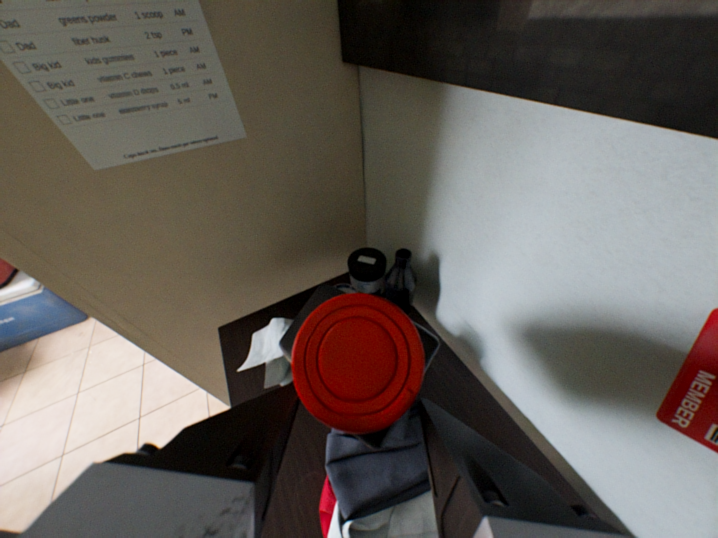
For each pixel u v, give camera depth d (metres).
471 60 0.227
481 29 0.209
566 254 0.252
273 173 0.475
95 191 0.368
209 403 1.229
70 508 0.055
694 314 0.188
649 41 0.138
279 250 0.592
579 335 0.273
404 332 0.109
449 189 0.359
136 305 0.507
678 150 0.165
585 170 0.212
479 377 0.479
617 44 0.148
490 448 0.097
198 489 0.062
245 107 0.392
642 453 0.262
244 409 0.098
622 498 0.304
